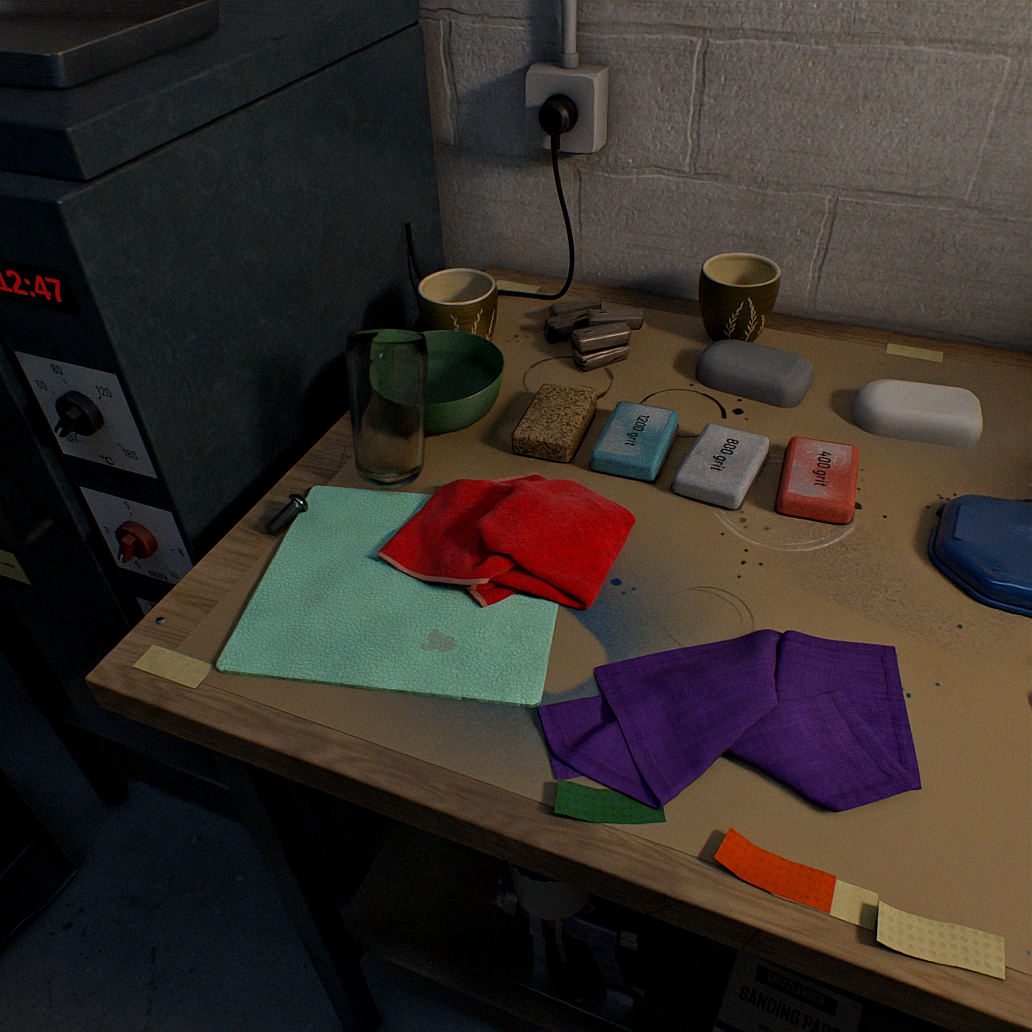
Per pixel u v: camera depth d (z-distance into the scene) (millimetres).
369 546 768
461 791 590
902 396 876
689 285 1100
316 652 679
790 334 1031
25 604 1040
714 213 1030
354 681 656
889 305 1020
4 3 869
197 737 659
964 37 832
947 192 922
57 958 1390
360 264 987
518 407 932
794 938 513
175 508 805
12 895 1469
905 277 993
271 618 707
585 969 1117
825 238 1000
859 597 713
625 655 674
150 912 1441
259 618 707
